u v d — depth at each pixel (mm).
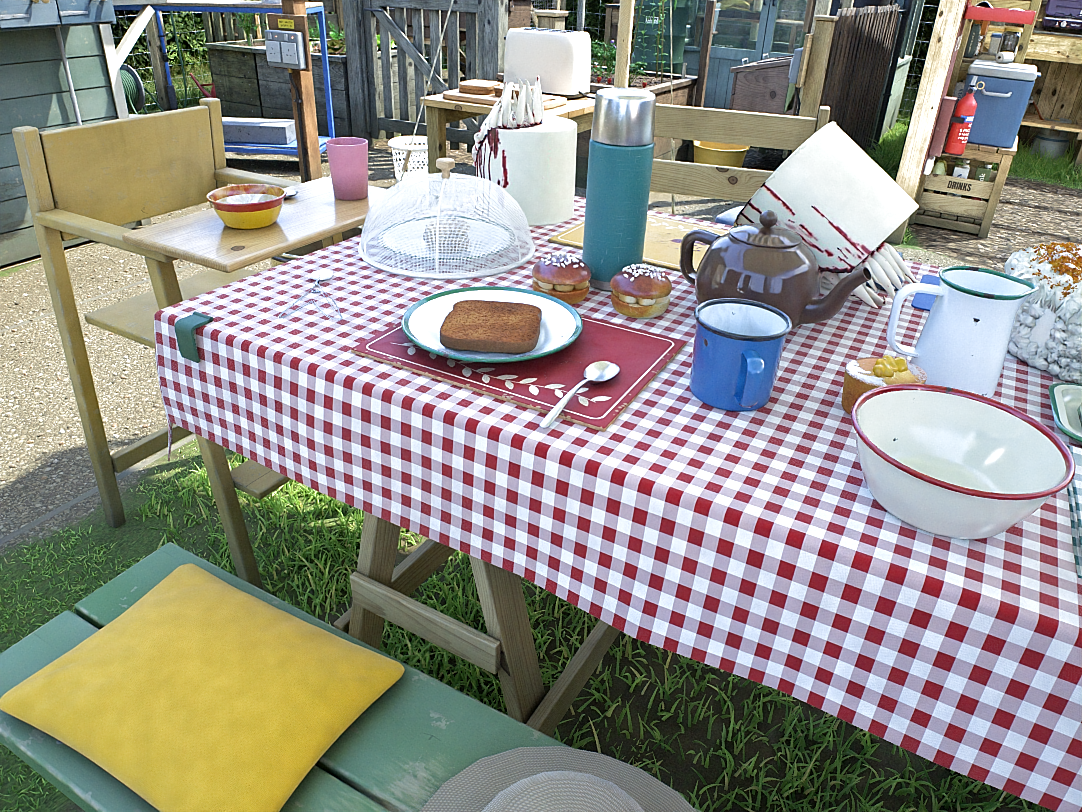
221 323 871
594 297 978
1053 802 543
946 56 3252
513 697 955
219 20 5959
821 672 608
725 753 1249
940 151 3582
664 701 1335
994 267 3449
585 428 703
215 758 670
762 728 1293
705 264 882
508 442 691
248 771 665
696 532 623
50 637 832
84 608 872
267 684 733
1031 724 536
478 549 758
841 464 668
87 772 696
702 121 1761
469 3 4298
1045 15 5297
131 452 1627
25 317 2601
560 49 2319
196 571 892
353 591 1012
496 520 732
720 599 632
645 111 891
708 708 1325
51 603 1471
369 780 705
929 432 671
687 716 1309
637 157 912
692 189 1799
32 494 1762
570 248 1142
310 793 691
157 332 903
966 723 558
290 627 807
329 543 1648
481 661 932
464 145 5225
